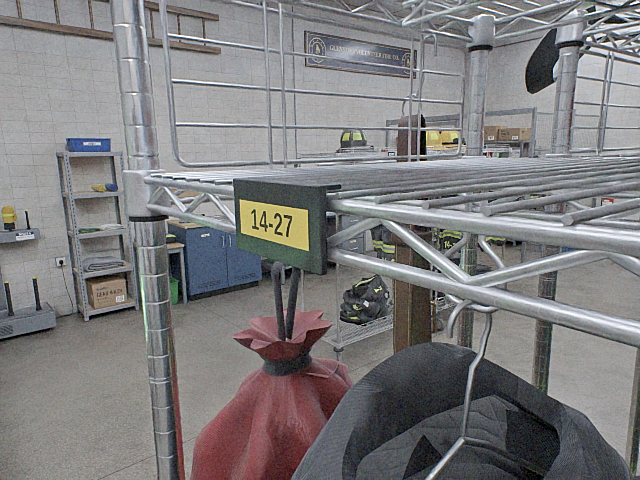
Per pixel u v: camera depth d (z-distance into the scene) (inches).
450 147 181.13
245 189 9.29
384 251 172.86
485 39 25.22
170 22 214.76
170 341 16.53
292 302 20.32
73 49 192.57
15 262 190.78
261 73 247.54
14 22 177.24
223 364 154.13
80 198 201.90
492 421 16.86
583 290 225.92
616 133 282.59
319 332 20.04
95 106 200.36
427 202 6.04
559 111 26.26
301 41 260.29
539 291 28.65
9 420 125.71
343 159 21.01
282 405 19.17
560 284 235.94
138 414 126.38
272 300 218.01
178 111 222.75
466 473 17.07
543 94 312.51
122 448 112.37
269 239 8.80
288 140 264.48
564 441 14.42
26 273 193.73
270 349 18.99
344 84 284.21
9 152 184.20
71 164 197.96
